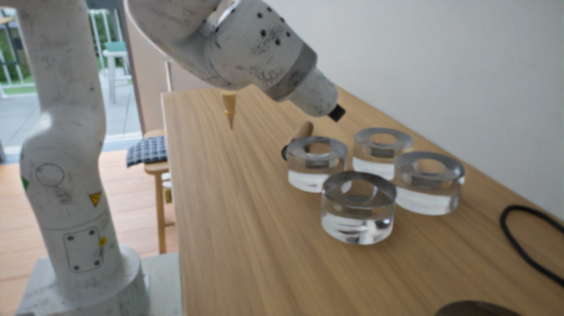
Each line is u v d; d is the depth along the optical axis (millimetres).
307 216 504
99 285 487
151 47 2464
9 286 1532
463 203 526
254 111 879
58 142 413
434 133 710
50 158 406
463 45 613
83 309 466
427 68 703
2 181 2307
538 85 500
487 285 390
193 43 453
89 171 437
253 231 477
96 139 471
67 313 463
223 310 367
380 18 827
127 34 2411
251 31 405
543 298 374
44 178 409
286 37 426
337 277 404
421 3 694
